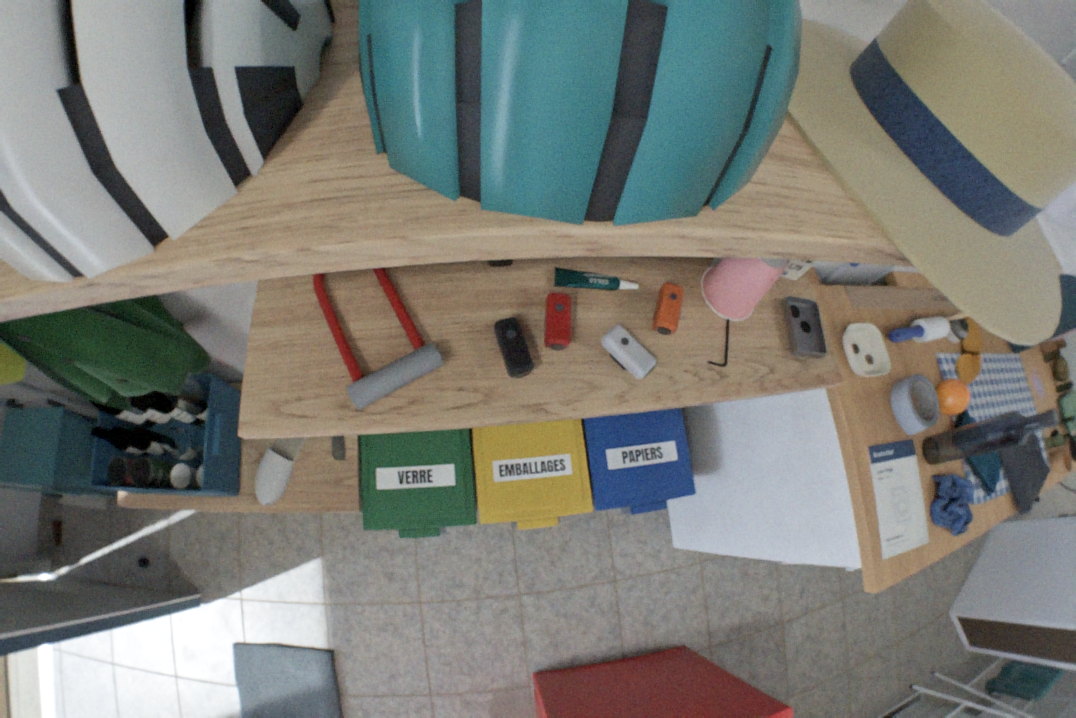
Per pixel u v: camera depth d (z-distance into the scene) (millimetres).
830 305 723
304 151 159
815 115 199
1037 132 121
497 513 961
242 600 1174
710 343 527
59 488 853
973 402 681
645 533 1396
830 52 237
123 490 756
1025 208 156
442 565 1304
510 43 99
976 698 1128
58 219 101
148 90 96
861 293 746
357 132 165
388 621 1217
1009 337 162
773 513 846
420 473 971
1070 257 258
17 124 72
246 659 1083
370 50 123
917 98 169
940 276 167
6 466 682
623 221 154
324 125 165
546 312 491
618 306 534
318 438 975
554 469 1002
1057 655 792
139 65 90
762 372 520
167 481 845
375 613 1222
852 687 1188
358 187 153
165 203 126
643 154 125
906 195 182
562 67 102
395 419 459
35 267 117
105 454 776
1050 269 195
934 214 179
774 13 101
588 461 1052
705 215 163
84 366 420
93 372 439
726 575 1355
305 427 445
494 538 1353
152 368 522
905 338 680
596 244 163
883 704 1151
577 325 519
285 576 1228
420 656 1185
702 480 1186
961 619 1244
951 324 720
